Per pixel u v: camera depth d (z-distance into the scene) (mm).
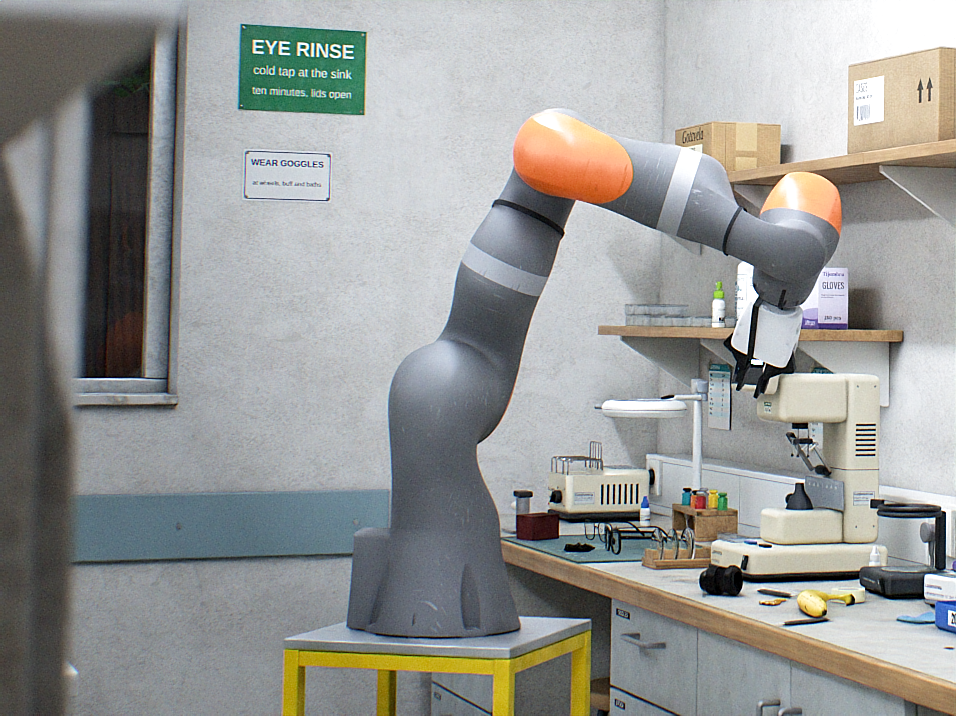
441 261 5789
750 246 3696
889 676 3204
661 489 5653
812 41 5180
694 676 3958
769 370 3882
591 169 3658
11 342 437
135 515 5445
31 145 440
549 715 5112
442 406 3666
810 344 4688
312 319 5652
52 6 206
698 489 5281
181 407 5516
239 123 5605
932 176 4395
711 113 5728
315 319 5655
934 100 4156
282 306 5624
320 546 5615
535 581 5115
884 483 4763
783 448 5245
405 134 5768
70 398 451
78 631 5396
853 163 4385
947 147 4034
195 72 5569
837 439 4376
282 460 5605
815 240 3696
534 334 5876
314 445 5638
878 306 4820
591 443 5545
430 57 5804
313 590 5619
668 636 4078
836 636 3505
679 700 4018
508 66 5884
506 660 3537
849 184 4973
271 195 5624
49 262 451
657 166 3704
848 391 4344
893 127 4292
